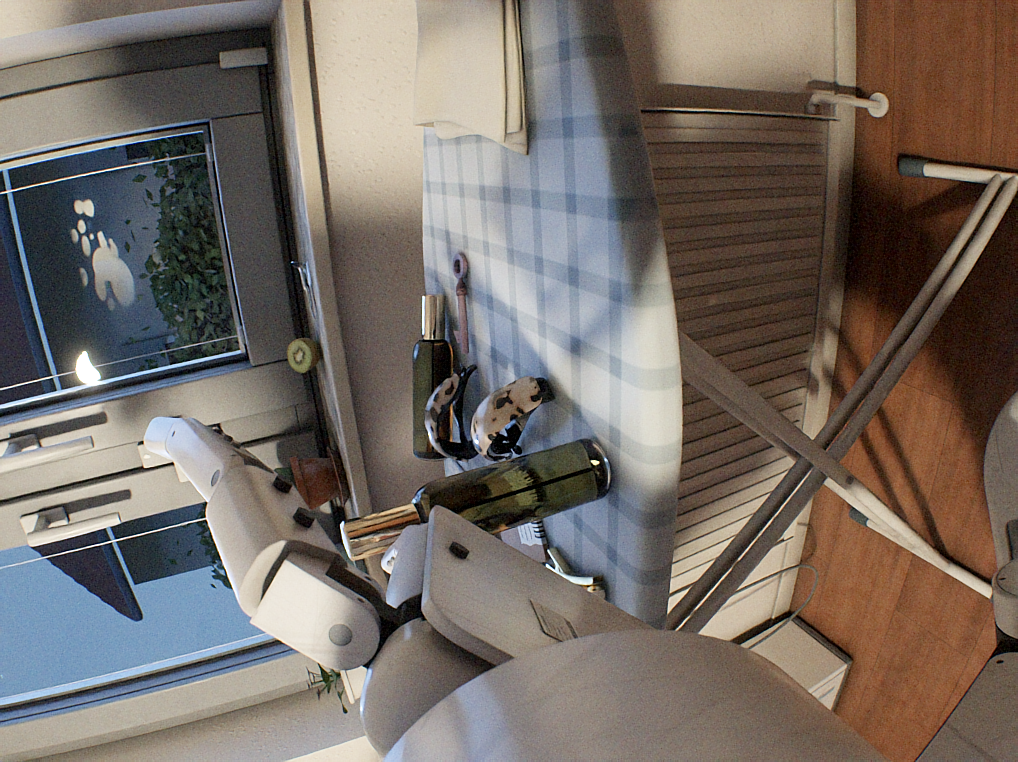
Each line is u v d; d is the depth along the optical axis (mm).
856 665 1249
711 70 842
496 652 87
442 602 93
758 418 574
